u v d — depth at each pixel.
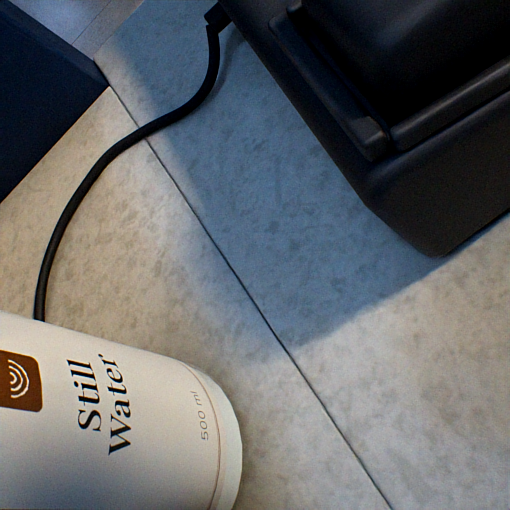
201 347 0.257
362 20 0.157
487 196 0.193
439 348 0.207
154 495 0.190
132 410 0.189
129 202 0.309
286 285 0.246
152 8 0.354
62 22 1.853
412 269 0.221
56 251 0.326
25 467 0.155
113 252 0.303
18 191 0.362
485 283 0.206
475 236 0.213
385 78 0.158
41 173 0.356
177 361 0.238
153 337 0.272
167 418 0.200
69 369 0.177
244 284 0.257
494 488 0.185
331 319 0.231
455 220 0.195
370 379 0.215
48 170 0.353
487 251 0.209
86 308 0.300
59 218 0.323
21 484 0.154
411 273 0.221
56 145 0.357
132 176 0.315
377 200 0.174
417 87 0.162
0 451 0.150
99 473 0.173
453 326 0.207
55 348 0.180
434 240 0.199
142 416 0.191
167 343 0.267
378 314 0.222
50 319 0.310
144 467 0.187
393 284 0.223
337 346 0.226
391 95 0.163
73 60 0.334
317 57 0.182
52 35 0.341
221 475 0.215
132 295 0.287
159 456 0.192
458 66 0.163
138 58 0.345
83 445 0.170
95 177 0.325
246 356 0.244
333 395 0.220
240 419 0.236
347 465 0.210
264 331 0.244
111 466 0.177
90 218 0.321
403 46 0.152
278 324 0.242
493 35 0.159
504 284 0.203
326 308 0.233
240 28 0.226
